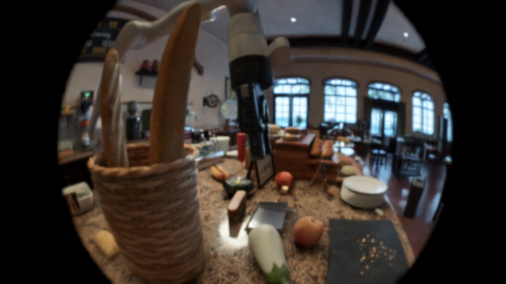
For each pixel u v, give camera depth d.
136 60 2.289
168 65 0.195
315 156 0.879
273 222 0.514
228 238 0.434
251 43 0.256
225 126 5.228
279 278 0.260
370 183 0.633
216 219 0.526
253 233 0.363
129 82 2.271
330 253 0.342
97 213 0.396
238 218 0.528
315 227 0.377
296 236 0.387
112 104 0.266
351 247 0.347
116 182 0.180
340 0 2.490
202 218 0.525
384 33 3.206
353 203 0.573
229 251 0.381
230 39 0.272
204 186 0.791
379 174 3.534
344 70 5.990
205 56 4.042
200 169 1.017
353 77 5.890
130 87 2.314
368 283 0.206
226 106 5.256
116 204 0.185
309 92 6.831
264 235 0.347
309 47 5.639
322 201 0.647
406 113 5.090
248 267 0.328
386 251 0.285
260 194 0.728
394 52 3.785
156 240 0.217
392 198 2.250
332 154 0.851
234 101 5.592
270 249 0.317
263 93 7.510
